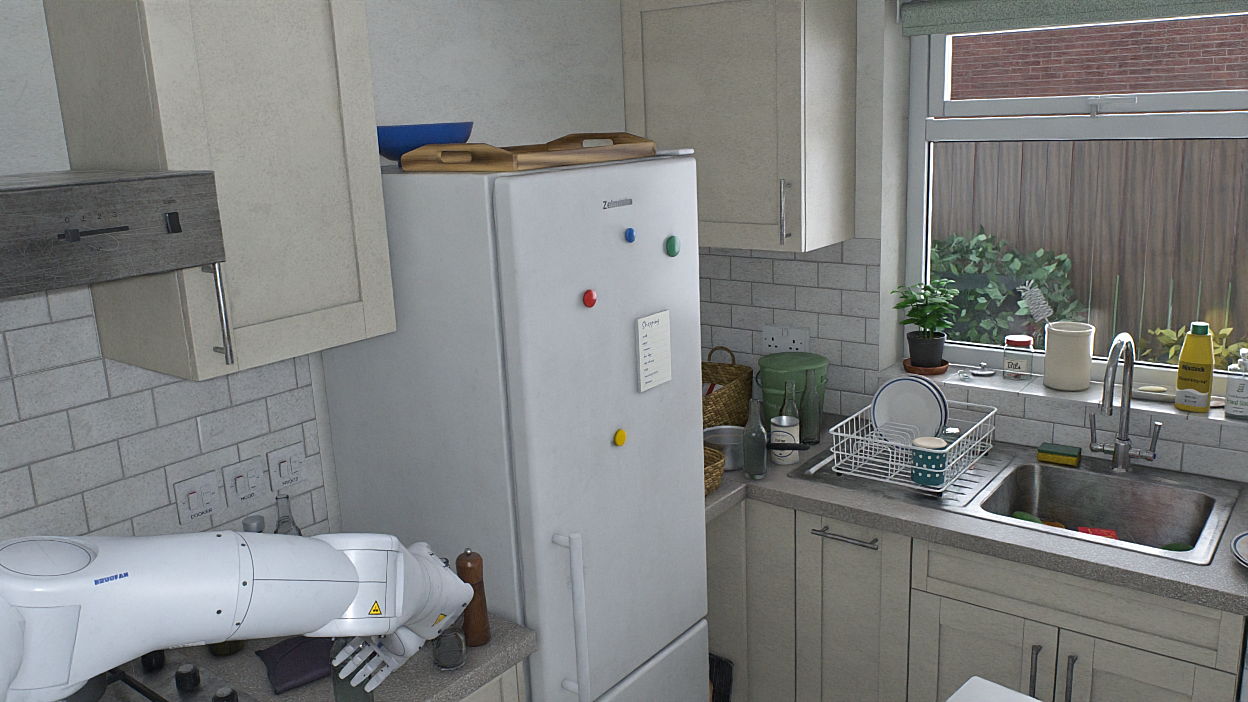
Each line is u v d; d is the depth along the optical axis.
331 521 2.173
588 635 1.919
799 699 2.551
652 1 2.688
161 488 1.850
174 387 1.849
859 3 2.659
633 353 1.935
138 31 1.431
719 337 3.169
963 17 2.534
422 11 2.217
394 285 1.868
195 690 1.650
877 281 2.792
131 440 1.794
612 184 1.826
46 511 1.690
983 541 2.105
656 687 2.134
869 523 2.269
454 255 1.746
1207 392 2.349
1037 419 2.594
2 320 1.602
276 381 2.021
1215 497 2.242
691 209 2.039
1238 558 1.906
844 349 2.901
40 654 0.733
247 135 1.568
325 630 0.877
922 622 2.282
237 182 1.563
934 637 2.271
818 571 2.431
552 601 1.820
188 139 1.484
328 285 1.720
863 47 2.678
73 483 1.721
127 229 1.288
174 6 1.444
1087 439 2.524
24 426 1.647
